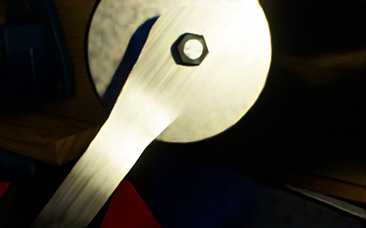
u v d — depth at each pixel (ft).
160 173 2.576
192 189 2.472
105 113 2.066
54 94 2.161
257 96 0.392
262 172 1.669
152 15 0.360
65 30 2.036
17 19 2.140
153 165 2.588
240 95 0.389
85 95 2.106
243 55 0.381
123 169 0.338
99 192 0.336
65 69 2.057
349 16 1.285
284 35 1.431
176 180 2.521
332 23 1.324
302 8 1.363
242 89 0.388
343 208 2.042
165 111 0.343
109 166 0.335
